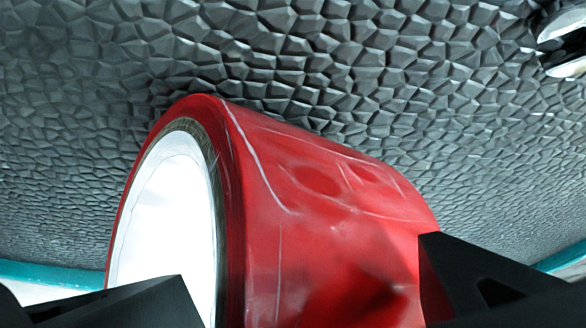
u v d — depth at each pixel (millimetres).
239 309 56
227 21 88
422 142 142
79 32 84
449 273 59
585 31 88
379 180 95
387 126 132
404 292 77
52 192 163
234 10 85
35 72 93
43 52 87
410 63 104
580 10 74
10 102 102
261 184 67
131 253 137
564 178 181
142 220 136
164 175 128
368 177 93
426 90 115
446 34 94
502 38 94
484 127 134
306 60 102
